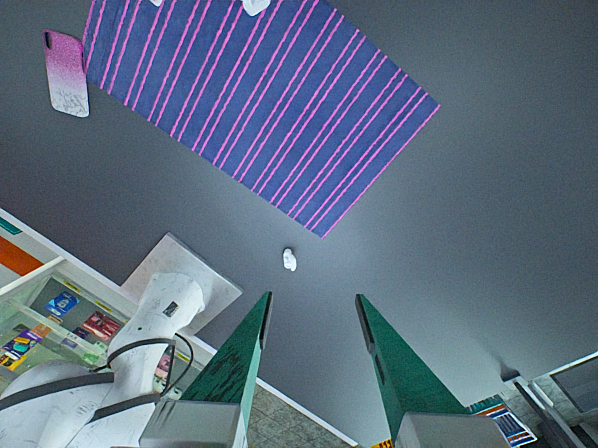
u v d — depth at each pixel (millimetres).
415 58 471
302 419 2544
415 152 543
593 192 560
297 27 457
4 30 484
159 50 483
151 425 67
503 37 452
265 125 531
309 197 594
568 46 453
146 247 680
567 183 555
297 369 862
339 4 443
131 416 414
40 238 688
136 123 545
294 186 584
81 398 384
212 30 465
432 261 655
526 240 617
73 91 511
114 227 659
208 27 463
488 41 455
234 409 70
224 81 500
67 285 1249
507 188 566
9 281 1024
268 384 905
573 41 449
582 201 570
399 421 74
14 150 584
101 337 1311
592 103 488
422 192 579
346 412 954
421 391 78
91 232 669
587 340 744
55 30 480
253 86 501
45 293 1313
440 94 494
